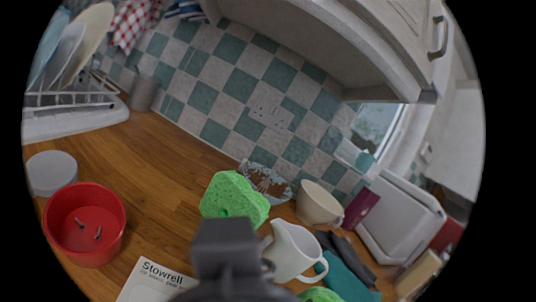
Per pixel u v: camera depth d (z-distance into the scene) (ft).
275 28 1.164
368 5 0.443
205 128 1.653
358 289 0.446
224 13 1.274
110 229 0.327
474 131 0.821
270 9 0.908
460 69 1.177
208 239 0.169
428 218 0.674
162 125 1.415
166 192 0.719
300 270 0.464
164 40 1.435
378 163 2.168
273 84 1.530
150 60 1.489
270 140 1.659
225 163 1.483
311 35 0.980
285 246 0.522
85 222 0.267
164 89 1.568
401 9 0.421
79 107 0.667
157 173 0.803
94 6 0.525
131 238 0.375
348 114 1.563
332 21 0.565
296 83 1.518
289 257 0.486
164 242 0.456
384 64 0.586
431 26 0.400
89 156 0.513
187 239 0.536
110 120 0.850
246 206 0.566
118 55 1.463
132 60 1.485
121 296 0.171
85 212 0.294
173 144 1.228
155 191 0.674
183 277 0.360
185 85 1.555
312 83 1.510
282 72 1.498
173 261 0.402
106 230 0.312
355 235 1.289
